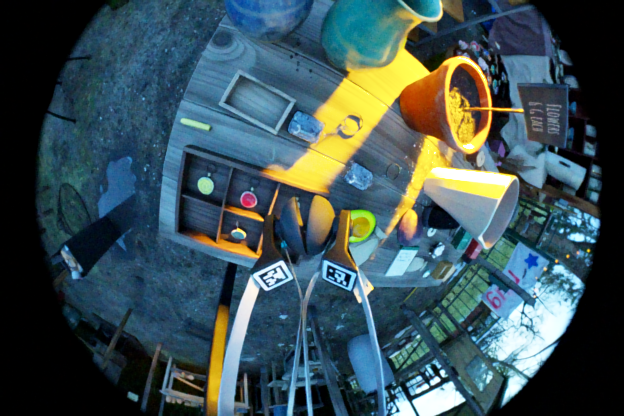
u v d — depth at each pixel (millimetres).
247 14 118
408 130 316
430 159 353
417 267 465
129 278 996
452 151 363
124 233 878
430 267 511
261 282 85
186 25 586
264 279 86
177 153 235
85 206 684
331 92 263
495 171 454
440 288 2252
